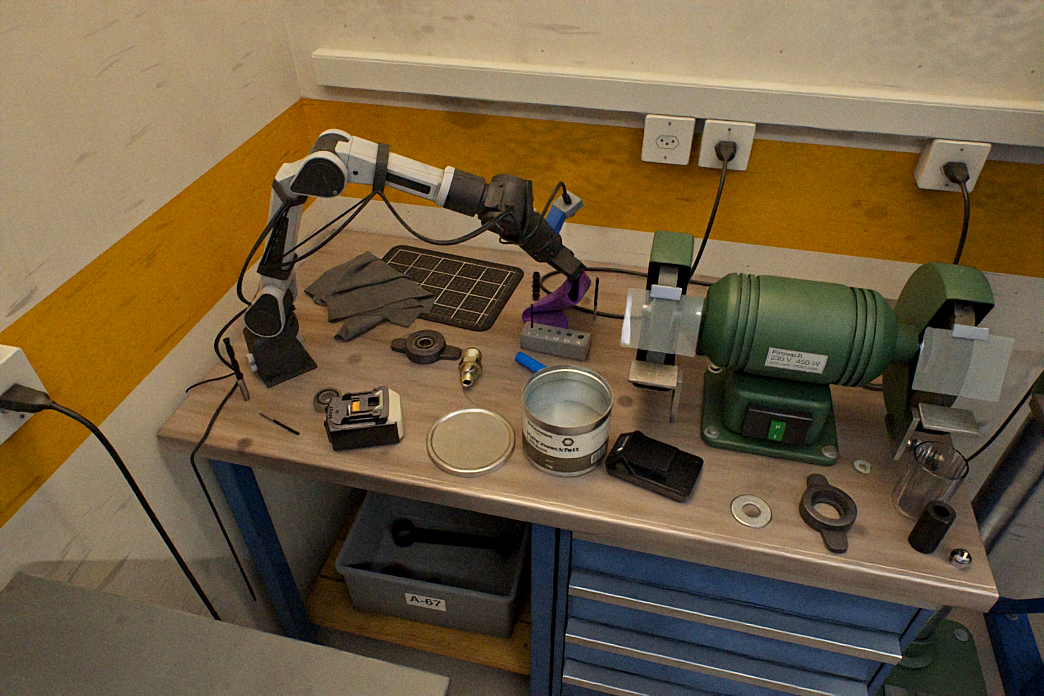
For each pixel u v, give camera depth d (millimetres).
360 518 1619
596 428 985
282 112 1340
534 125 1318
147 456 1114
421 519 1827
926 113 1109
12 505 884
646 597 1110
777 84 1159
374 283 1370
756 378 1043
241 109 1217
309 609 1641
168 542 945
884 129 1139
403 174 974
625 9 1155
